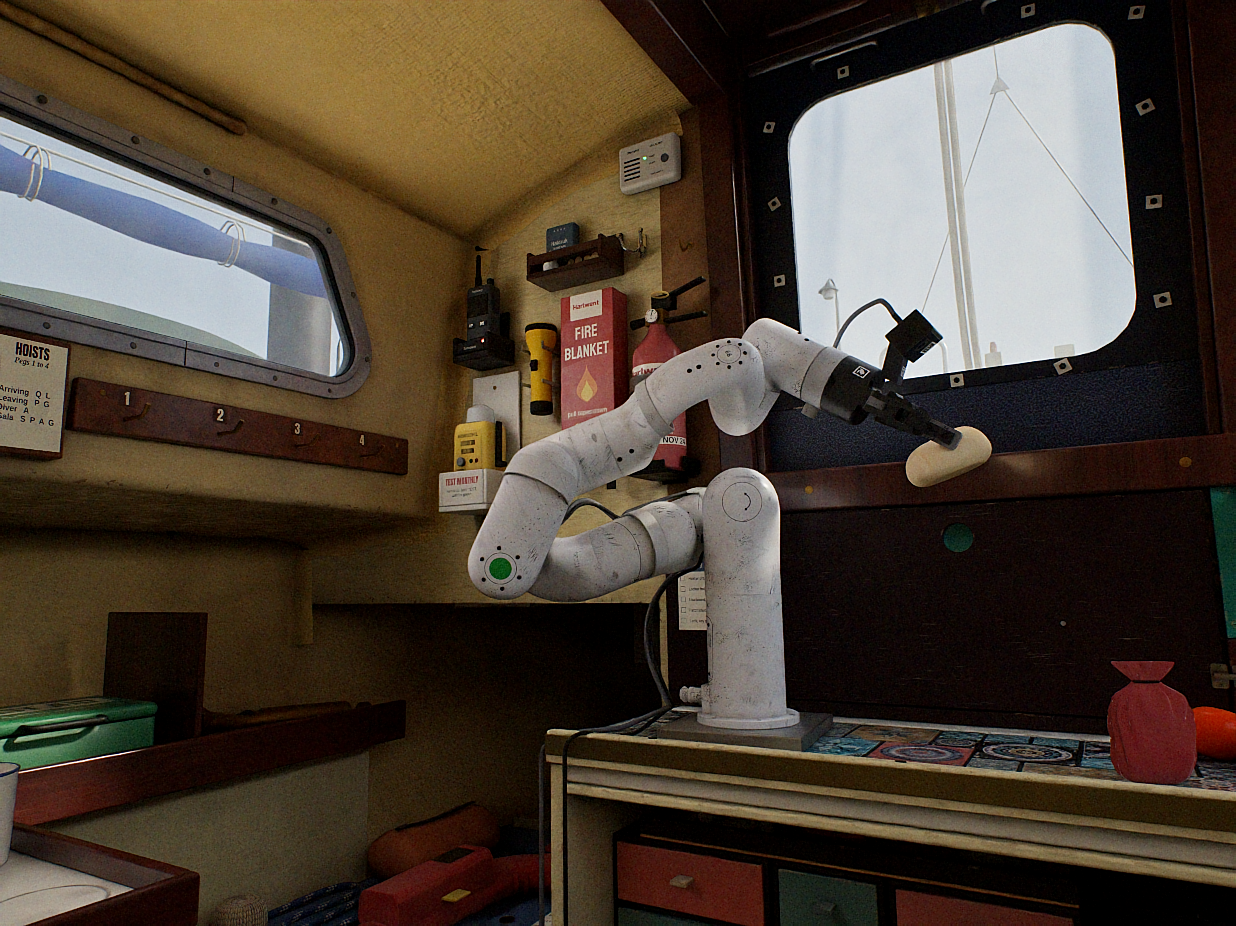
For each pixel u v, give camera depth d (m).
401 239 1.438
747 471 0.998
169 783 1.134
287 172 1.237
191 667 1.207
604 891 1.012
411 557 1.565
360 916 1.181
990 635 1.019
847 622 1.112
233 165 1.164
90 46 0.984
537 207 1.501
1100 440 1.026
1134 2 1.063
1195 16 0.978
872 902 0.865
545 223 1.488
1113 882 0.932
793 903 0.907
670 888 0.984
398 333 1.447
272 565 1.688
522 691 2.148
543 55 1.182
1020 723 0.994
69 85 0.981
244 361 1.195
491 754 1.984
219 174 1.146
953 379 1.124
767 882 0.927
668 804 0.885
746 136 1.318
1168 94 1.031
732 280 1.257
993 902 0.815
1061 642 0.979
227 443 1.167
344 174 1.314
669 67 1.226
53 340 0.983
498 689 2.090
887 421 0.937
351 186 1.339
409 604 1.952
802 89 1.292
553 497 0.930
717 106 1.306
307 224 1.272
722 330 1.256
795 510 1.161
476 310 1.470
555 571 1.029
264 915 1.209
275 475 1.256
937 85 1.288
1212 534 0.929
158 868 0.627
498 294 1.481
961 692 1.029
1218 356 0.930
